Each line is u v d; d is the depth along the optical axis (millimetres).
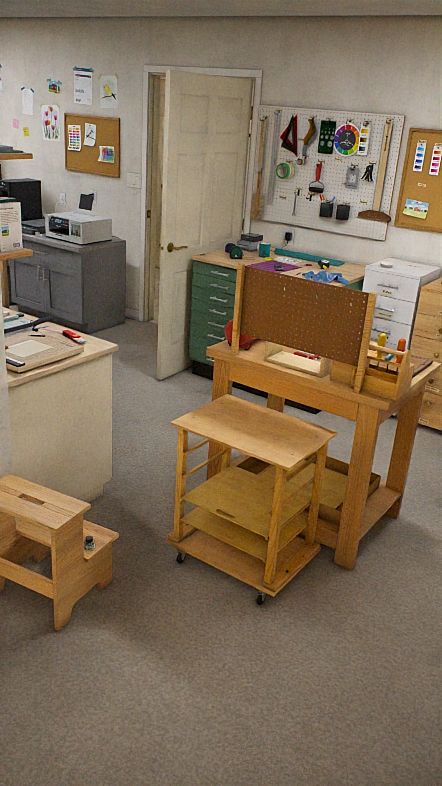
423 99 4236
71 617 2653
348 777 2098
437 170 4291
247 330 3008
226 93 4630
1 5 5181
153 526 3250
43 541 2698
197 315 4845
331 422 4462
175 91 4185
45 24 5822
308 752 2170
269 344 2992
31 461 2978
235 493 2928
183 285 4826
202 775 2071
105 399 3269
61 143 6118
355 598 2869
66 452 3148
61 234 5706
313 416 4529
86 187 6098
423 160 4329
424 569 3084
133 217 5882
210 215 4866
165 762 2103
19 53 6095
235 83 4686
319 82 4587
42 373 2857
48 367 2887
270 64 4751
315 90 4619
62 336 3261
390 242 4625
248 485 2996
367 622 2739
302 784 2066
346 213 4666
